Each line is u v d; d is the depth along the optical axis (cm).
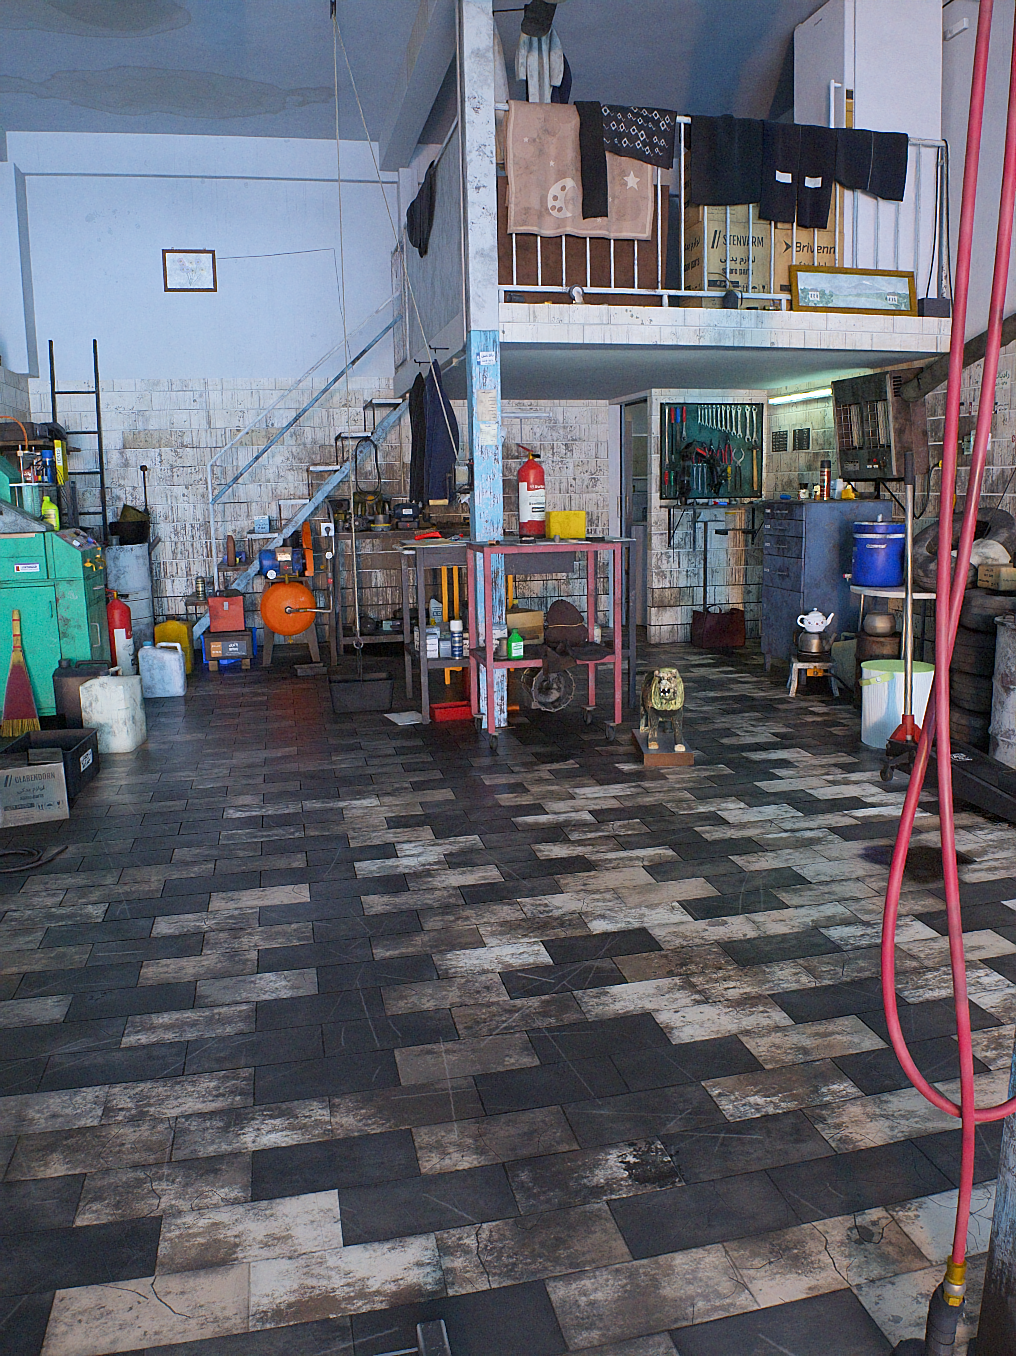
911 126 521.1
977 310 517.6
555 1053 214.6
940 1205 164.0
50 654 518.8
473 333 471.9
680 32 564.1
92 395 732.9
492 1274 152.5
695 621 745.2
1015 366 490.9
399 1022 228.6
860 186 507.3
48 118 664.3
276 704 574.4
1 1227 162.2
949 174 520.3
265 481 772.3
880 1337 137.7
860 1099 194.7
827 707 537.9
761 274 511.6
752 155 491.9
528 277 488.2
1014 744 385.4
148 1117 193.3
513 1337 140.3
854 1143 181.3
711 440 741.2
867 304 519.1
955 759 380.4
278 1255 156.9
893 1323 140.0
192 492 761.4
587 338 484.7
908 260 533.9
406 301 690.6
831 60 518.8
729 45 581.8
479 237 464.7
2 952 265.1
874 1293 145.9
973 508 105.6
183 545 766.6
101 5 504.0
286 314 756.2
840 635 599.5
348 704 547.7
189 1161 180.1
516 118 462.5
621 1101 196.9
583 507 833.9
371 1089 202.6
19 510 511.4
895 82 514.8
